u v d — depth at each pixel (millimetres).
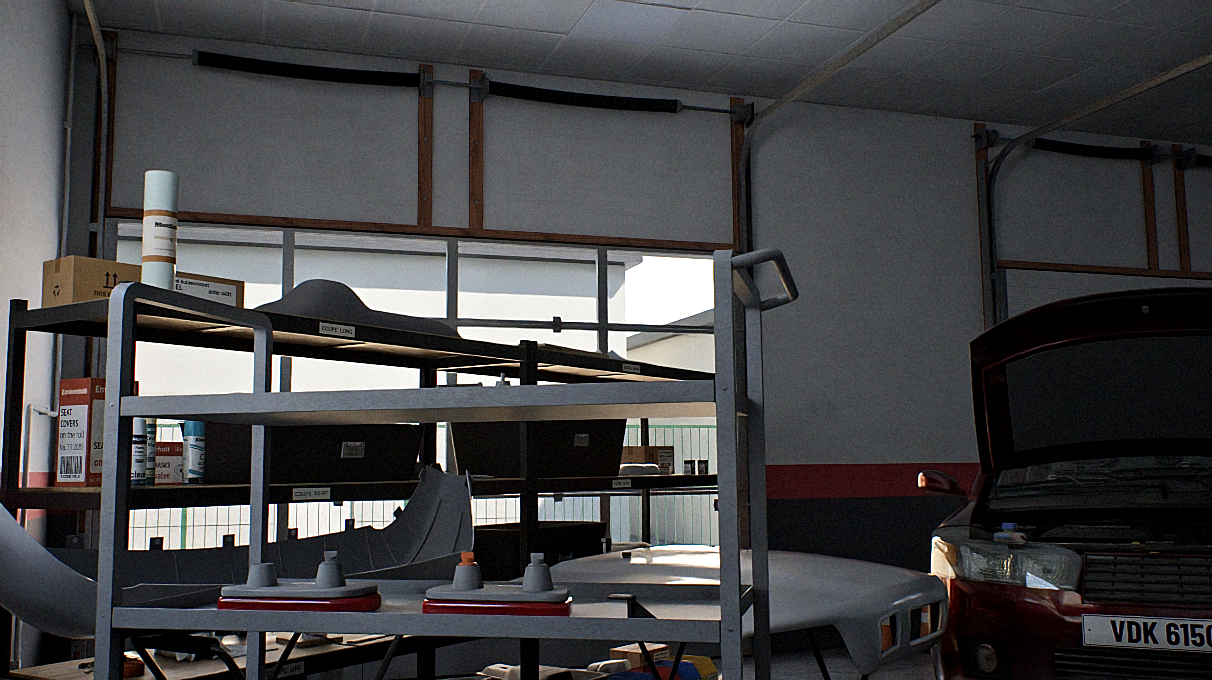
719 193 7994
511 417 2262
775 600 3308
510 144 7526
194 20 6695
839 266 8247
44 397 6032
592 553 5286
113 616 2000
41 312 3360
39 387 5860
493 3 6497
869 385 8215
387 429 4063
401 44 7107
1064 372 4712
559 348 4986
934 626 3896
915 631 8107
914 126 8603
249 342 4198
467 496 3937
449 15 6664
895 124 8549
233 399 1993
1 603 2595
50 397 6240
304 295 3959
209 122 6908
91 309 3218
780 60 7449
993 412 4964
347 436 3898
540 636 1818
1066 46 7265
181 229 6957
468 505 3909
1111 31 7021
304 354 4419
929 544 8227
